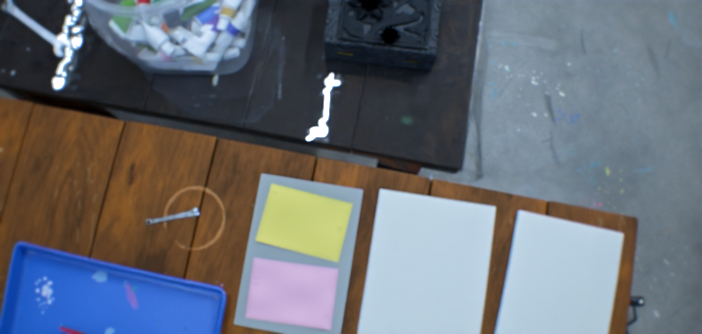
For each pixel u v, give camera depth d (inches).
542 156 58.01
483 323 24.37
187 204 25.81
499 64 60.51
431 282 24.83
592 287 24.38
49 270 24.94
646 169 57.52
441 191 25.81
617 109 59.18
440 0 27.15
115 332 24.26
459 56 28.64
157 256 25.25
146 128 26.71
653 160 57.75
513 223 25.41
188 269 25.10
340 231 25.28
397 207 25.65
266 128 27.85
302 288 24.71
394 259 25.10
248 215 25.66
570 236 24.95
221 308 23.53
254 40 28.99
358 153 28.32
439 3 27.06
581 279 24.47
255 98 28.23
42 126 26.84
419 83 28.31
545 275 24.55
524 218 25.19
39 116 26.98
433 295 24.69
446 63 28.55
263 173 26.11
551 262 24.68
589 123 58.82
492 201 25.66
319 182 25.98
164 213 25.72
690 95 59.54
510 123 58.90
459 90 28.20
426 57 26.85
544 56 60.71
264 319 24.42
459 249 25.16
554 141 58.38
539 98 59.54
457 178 57.57
